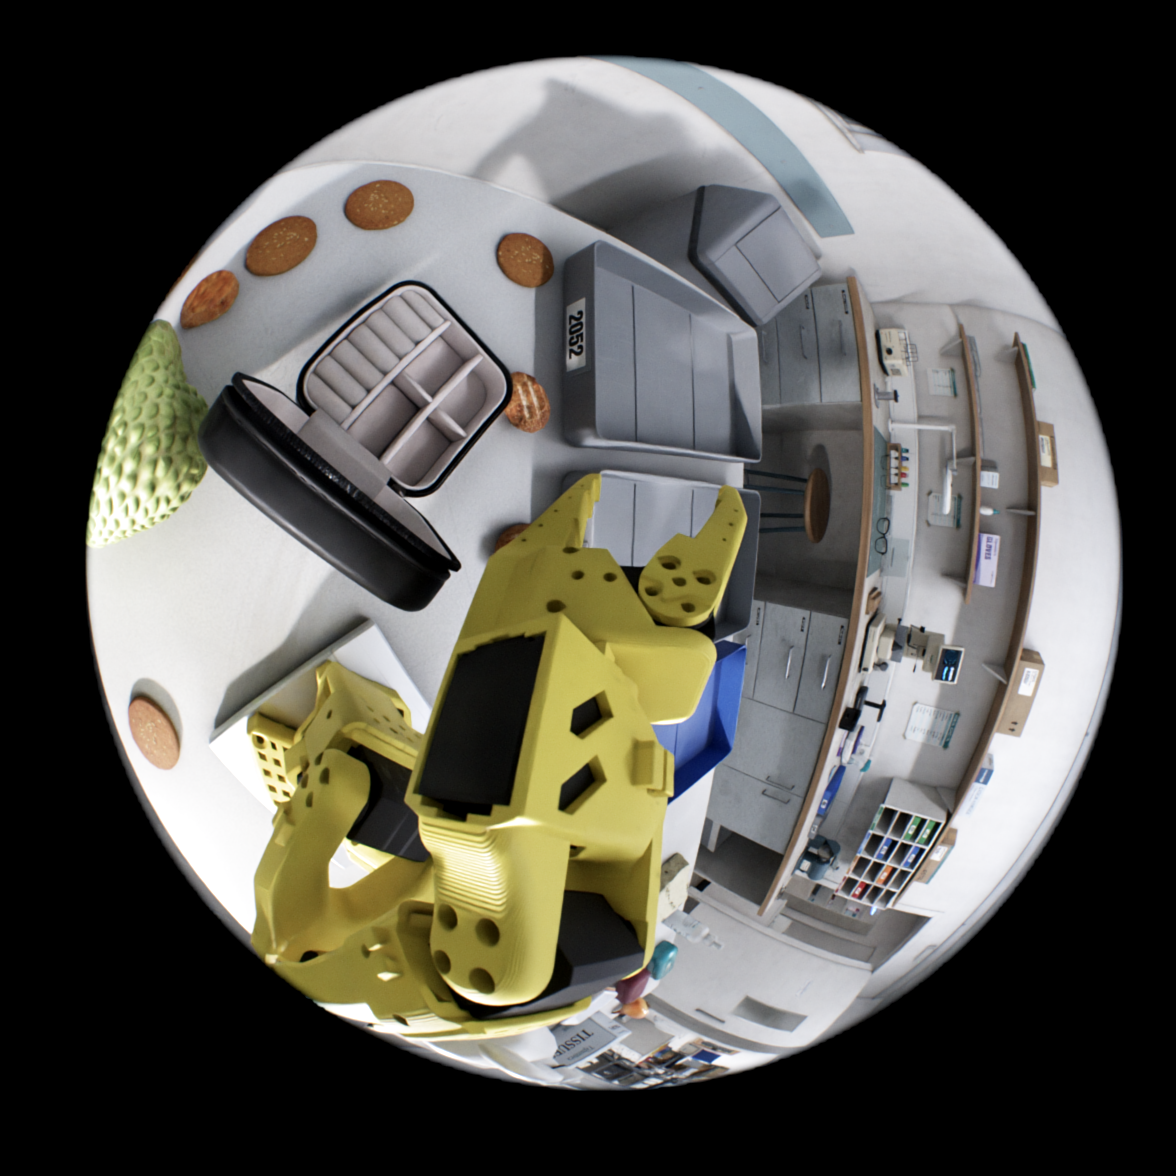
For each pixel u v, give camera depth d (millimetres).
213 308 96
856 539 1728
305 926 66
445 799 58
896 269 1055
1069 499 854
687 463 401
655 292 321
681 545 110
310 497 86
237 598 155
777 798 1565
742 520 140
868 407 1119
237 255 98
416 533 169
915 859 1336
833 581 1842
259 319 131
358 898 94
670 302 341
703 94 395
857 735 1606
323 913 73
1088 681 726
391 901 95
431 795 59
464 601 256
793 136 503
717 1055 1580
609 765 72
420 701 228
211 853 119
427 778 62
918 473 1461
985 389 1124
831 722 1347
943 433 1351
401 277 183
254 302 124
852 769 1750
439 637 247
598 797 66
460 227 197
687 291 315
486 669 74
